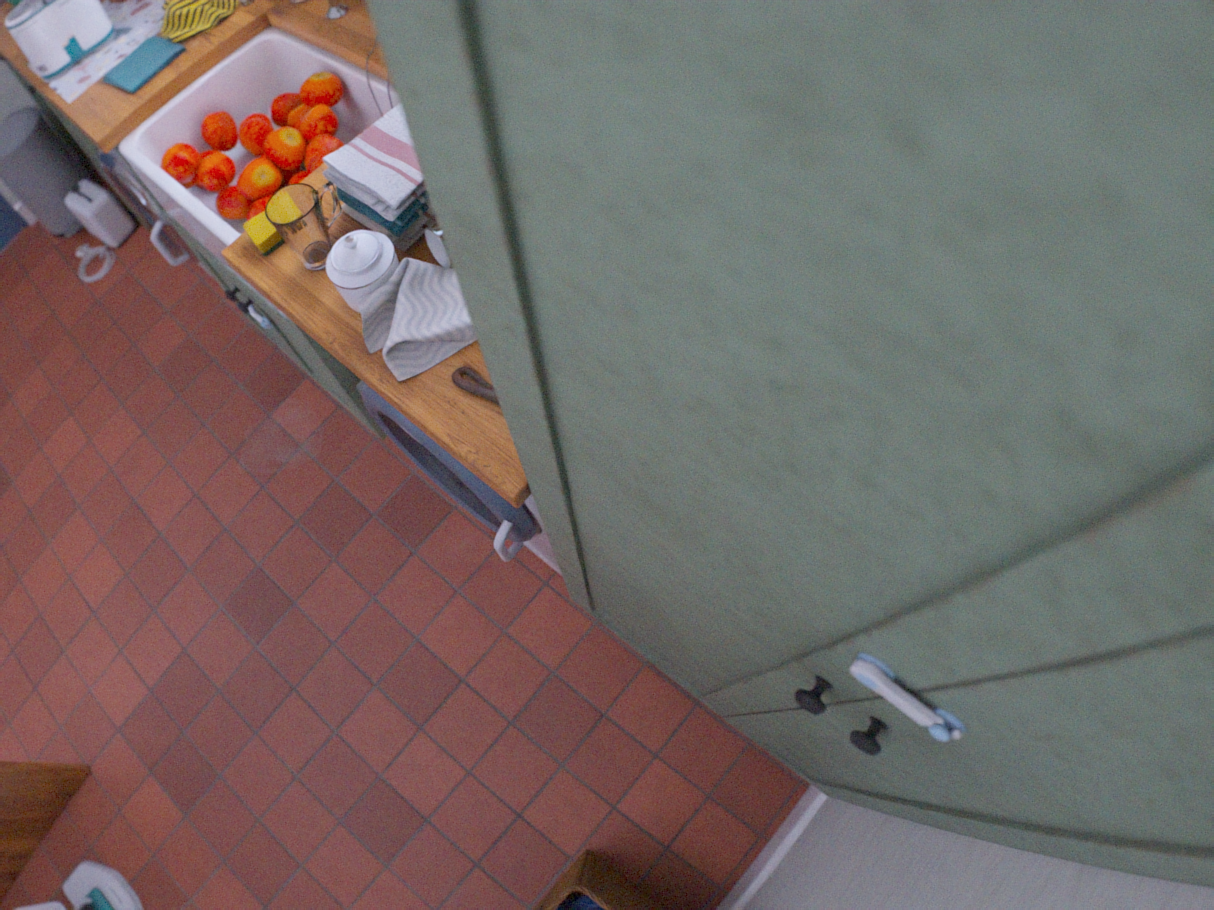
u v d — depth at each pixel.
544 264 0.377
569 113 0.257
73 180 2.115
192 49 1.252
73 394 1.971
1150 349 0.159
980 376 0.218
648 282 0.320
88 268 2.171
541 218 0.339
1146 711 0.273
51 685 1.618
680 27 0.188
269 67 1.377
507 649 1.672
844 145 0.185
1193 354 0.149
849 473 0.329
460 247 0.415
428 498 1.821
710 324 0.313
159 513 1.813
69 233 2.179
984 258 0.181
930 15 0.136
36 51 1.172
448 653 1.669
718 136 0.216
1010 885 0.623
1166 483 0.182
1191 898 0.377
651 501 0.588
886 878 0.898
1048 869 0.584
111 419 1.931
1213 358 0.145
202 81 1.265
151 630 1.686
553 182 0.305
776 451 0.365
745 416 0.358
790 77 0.178
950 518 0.296
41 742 1.554
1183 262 0.134
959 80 0.144
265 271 1.001
